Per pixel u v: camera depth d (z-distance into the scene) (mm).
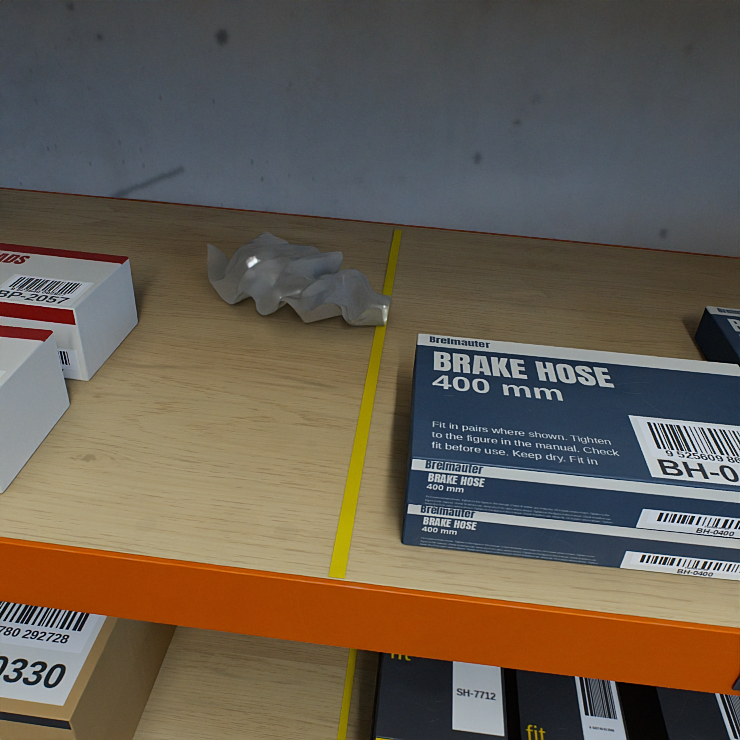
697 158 706
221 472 400
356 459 416
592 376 394
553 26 654
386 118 717
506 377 387
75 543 349
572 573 352
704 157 705
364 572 345
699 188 722
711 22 637
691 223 744
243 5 672
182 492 384
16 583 363
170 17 684
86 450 409
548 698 606
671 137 697
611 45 657
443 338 420
